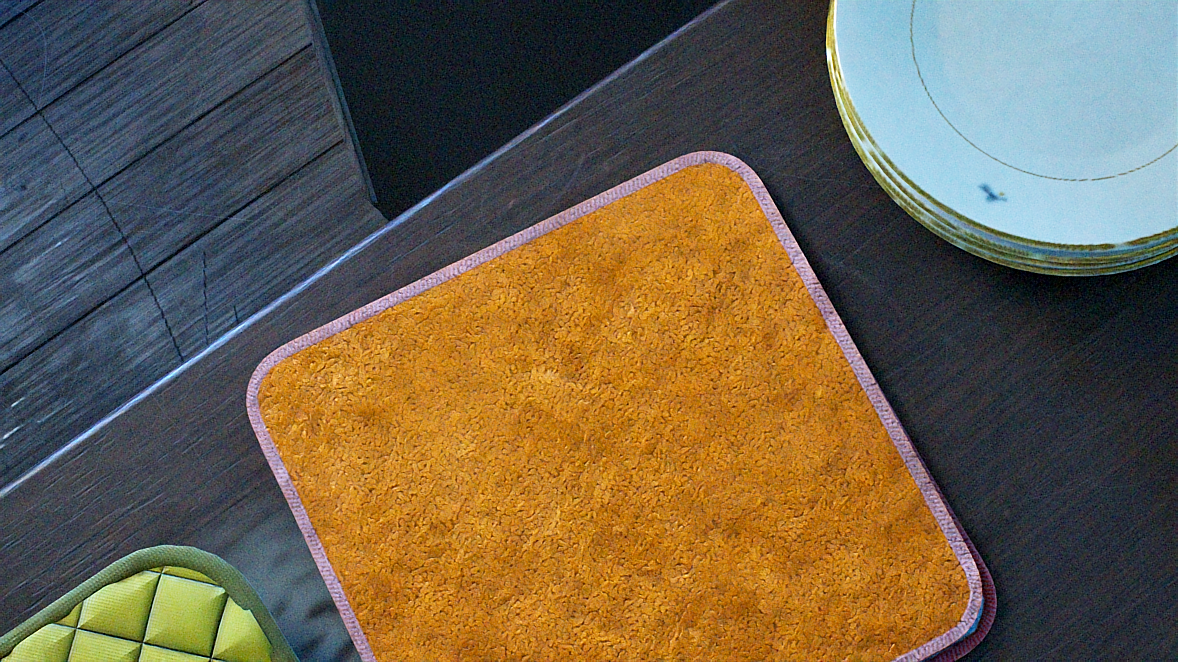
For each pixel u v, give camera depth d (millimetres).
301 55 1883
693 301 821
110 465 816
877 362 816
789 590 787
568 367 815
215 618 771
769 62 853
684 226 829
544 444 806
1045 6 826
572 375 814
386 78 1529
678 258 826
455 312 823
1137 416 806
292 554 803
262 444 810
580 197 840
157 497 811
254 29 1893
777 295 820
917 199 802
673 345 816
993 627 785
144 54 1890
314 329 828
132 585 778
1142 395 808
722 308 819
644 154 844
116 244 1839
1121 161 805
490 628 787
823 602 785
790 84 850
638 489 800
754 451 802
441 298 825
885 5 823
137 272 1830
